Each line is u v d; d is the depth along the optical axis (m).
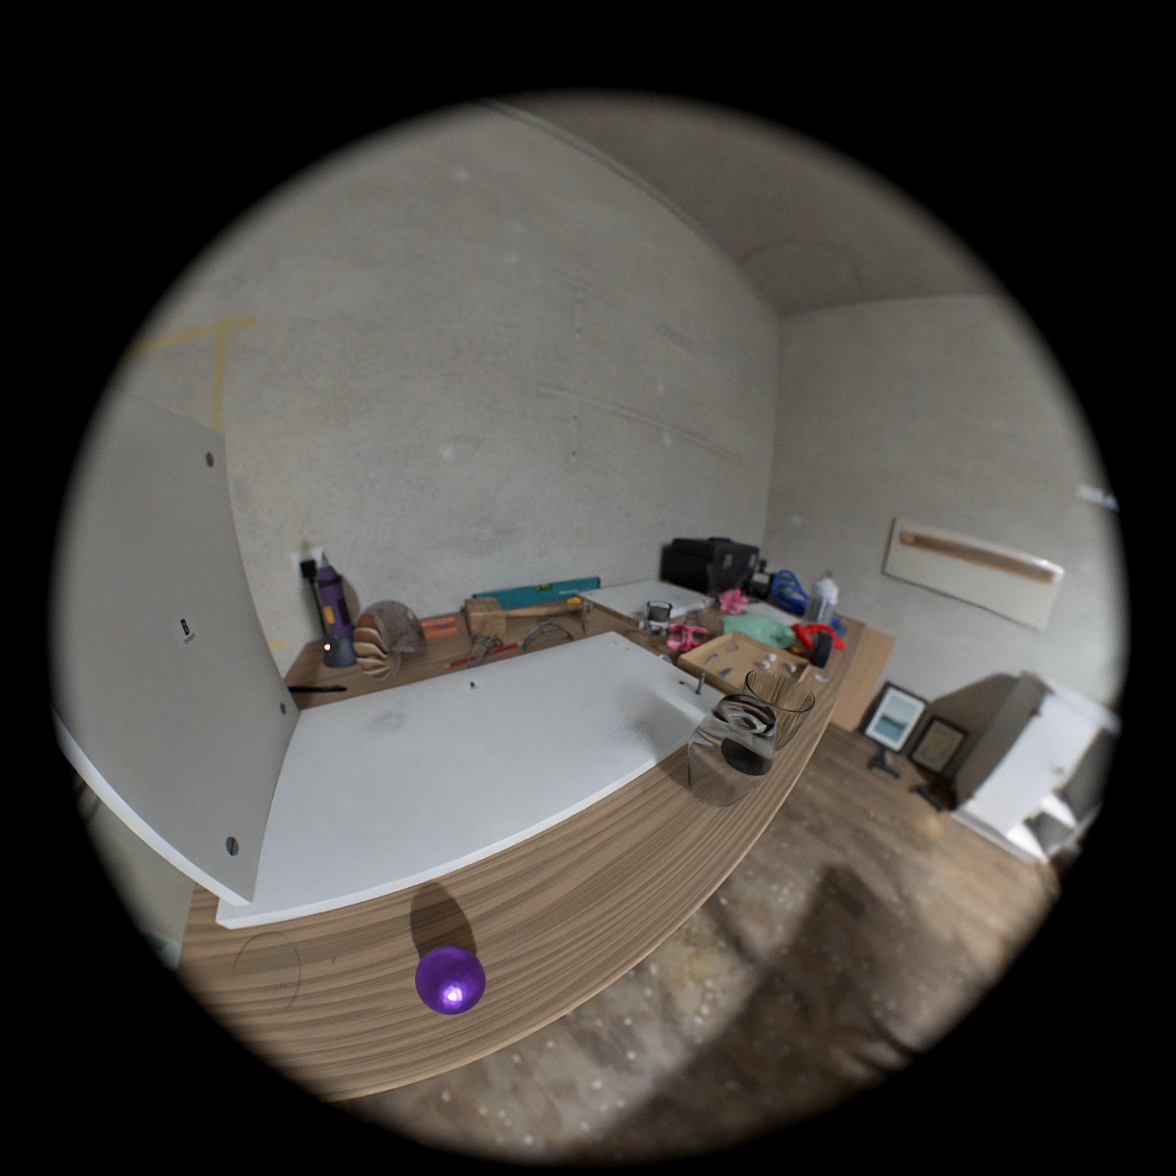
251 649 0.187
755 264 0.633
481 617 0.530
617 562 0.978
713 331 0.804
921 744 0.897
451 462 0.567
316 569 0.454
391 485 0.510
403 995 0.074
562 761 0.266
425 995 0.067
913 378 0.594
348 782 0.202
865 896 0.472
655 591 0.869
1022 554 0.414
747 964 0.407
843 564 1.228
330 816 0.165
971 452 0.508
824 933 0.420
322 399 0.343
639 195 0.367
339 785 0.196
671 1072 0.189
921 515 0.810
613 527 0.913
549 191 0.284
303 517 0.416
